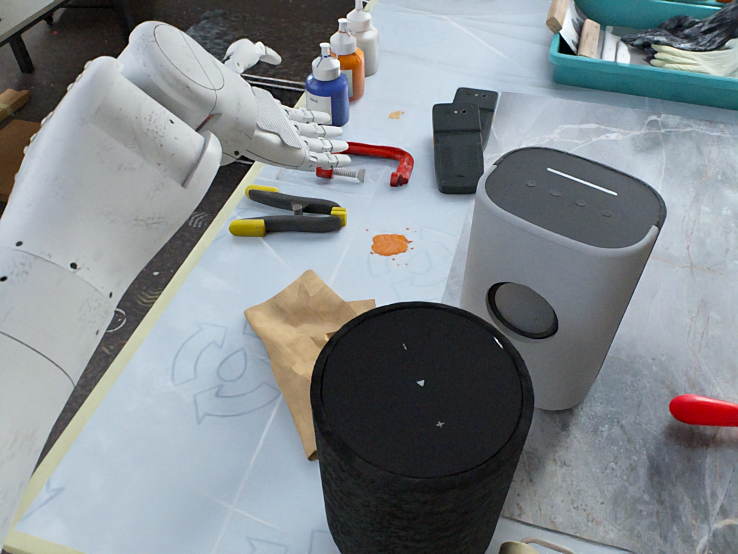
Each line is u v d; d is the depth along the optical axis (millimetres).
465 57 1225
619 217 530
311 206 885
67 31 2938
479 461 383
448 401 411
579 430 657
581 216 531
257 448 644
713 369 710
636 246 505
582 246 505
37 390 322
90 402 680
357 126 1058
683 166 976
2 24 2027
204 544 577
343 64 1058
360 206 912
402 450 388
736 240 858
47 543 577
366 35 1122
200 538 581
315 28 2167
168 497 609
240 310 774
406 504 387
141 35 433
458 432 396
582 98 1119
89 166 365
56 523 591
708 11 1241
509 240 542
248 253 844
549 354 600
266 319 750
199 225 1989
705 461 632
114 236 368
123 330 1693
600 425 661
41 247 342
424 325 454
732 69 1125
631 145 1015
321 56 988
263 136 559
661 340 739
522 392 421
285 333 719
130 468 630
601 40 1213
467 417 403
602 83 1124
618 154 998
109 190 370
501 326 620
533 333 605
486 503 413
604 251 501
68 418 1506
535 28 1313
